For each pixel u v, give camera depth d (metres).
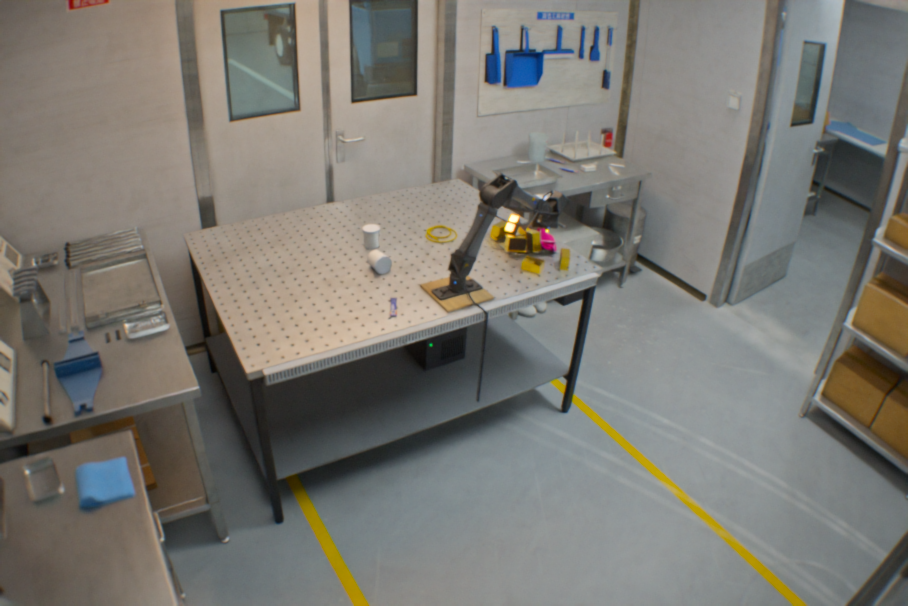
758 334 3.371
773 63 2.851
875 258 2.520
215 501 2.120
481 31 3.228
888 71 4.531
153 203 2.871
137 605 1.177
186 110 2.742
